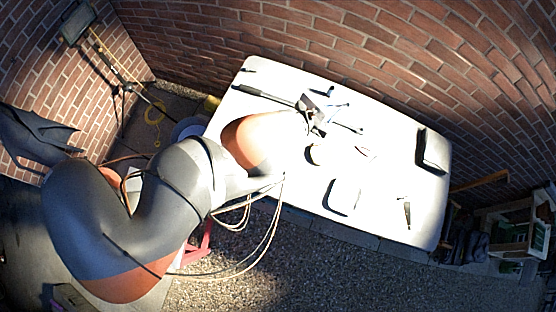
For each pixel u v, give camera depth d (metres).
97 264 0.184
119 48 1.314
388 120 0.979
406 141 0.948
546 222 0.612
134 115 1.792
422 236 0.807
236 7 0.869
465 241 1.110
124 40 1.321
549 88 0.291
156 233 0.264
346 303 1.346
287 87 1.020
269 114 0.504
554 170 0.482
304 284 1.406
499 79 0.504
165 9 0.992
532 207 0.710
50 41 0.707
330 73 1.064
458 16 0.442
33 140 0.738
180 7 0.956
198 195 0.315
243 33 1.027
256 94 0.989
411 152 0.931
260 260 1.462
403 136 0.956
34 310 1.007
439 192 0.869
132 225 0.253
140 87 1.763
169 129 1.750
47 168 0.984
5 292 0.883
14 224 1.348
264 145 0.463
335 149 0.931
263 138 0.462
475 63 0.543
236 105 0.987
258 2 0.807
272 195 0.870
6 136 0.561
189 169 0.316
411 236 0.810
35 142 0.756
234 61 1.281
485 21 0.374
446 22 0.494
